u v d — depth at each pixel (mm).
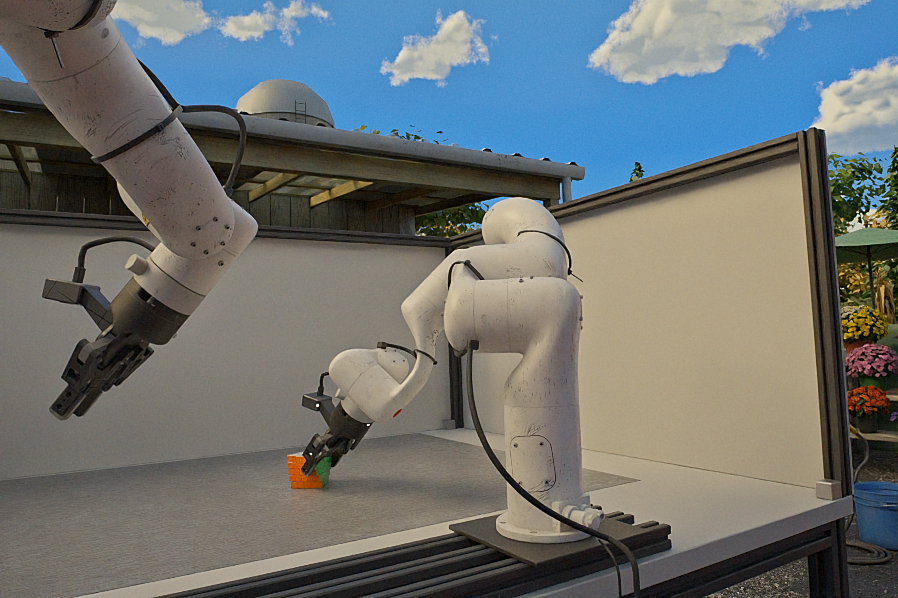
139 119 530
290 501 1110
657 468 1278
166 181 549
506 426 782
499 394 1839
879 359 4744
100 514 1055
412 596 599
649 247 1373
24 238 1447
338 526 946
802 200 1086
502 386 1827
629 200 1423
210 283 708
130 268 674
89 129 520
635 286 1406
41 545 888
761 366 1148
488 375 1887
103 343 661
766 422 1138
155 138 537
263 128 3404
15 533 952
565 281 787
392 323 1930
